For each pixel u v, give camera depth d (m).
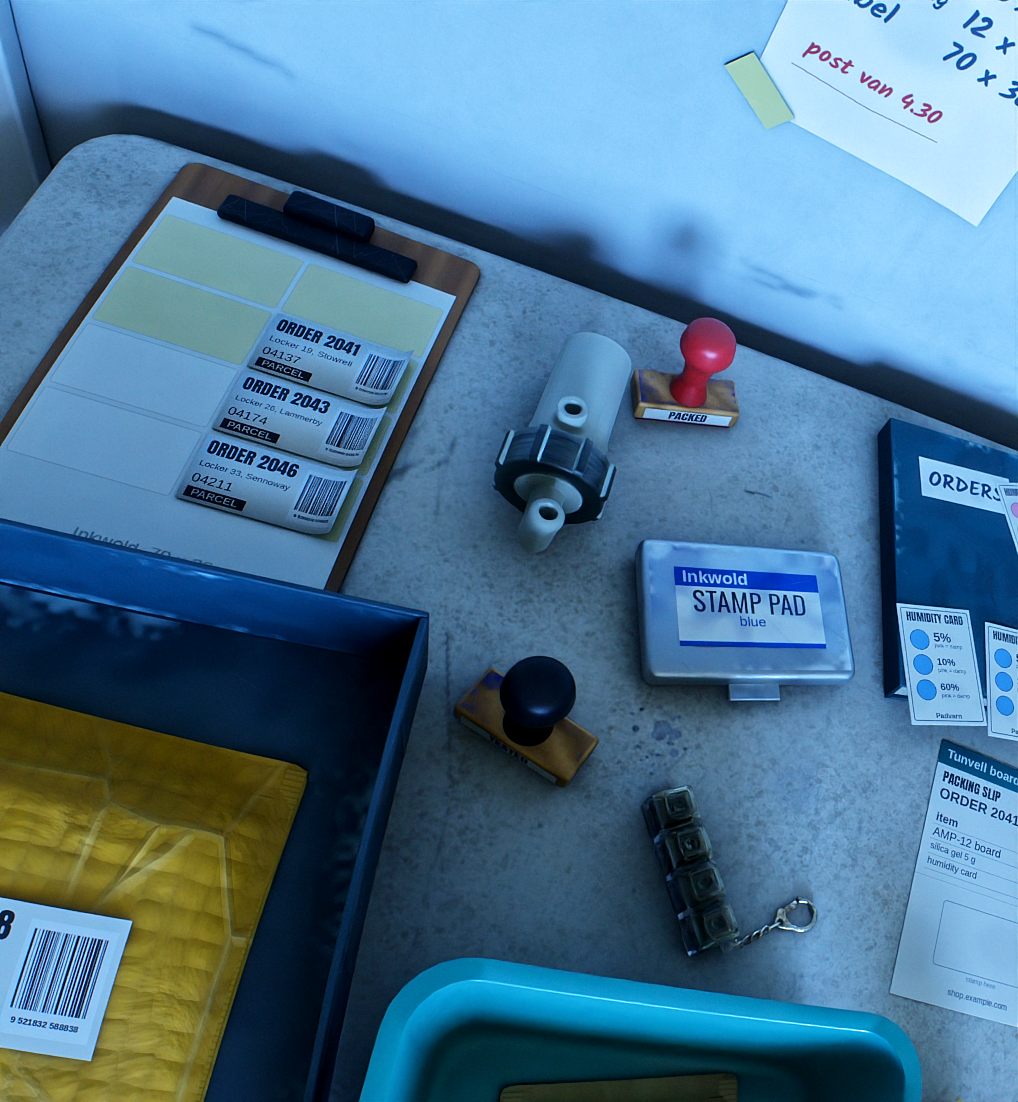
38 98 0.397
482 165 0.473
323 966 0.320
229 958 0.301
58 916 0.265
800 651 0.481
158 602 0.320
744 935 0.424
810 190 0.501
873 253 0.543
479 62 0.419
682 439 0.513
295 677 0.352
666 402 0.497
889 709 0.519
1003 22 0.415
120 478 0.342
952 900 0.492
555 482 0.418
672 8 0.404
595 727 0.424
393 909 0.348
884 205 0.512
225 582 0.309
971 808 0.522
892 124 0.465
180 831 0.298
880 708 0.516
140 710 0.315
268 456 0.380
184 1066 0.279
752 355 0.565
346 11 0.387
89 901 0.273
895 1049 0.357
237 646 0.344
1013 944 0.502
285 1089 0.297
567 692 0.357
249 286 0.402
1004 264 0.553
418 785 0.371
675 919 0.409
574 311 0.505
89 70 0.390
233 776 0.324
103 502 0.335
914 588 0.537
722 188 0.497
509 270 0.492
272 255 0.414
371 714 0.364
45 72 0.385
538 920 0.377
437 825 0.369
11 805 0.268
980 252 0.544
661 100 0.447
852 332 0.602
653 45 0.420
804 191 0.501
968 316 0.591
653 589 0.448
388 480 0.412
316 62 0.408
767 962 0.425
